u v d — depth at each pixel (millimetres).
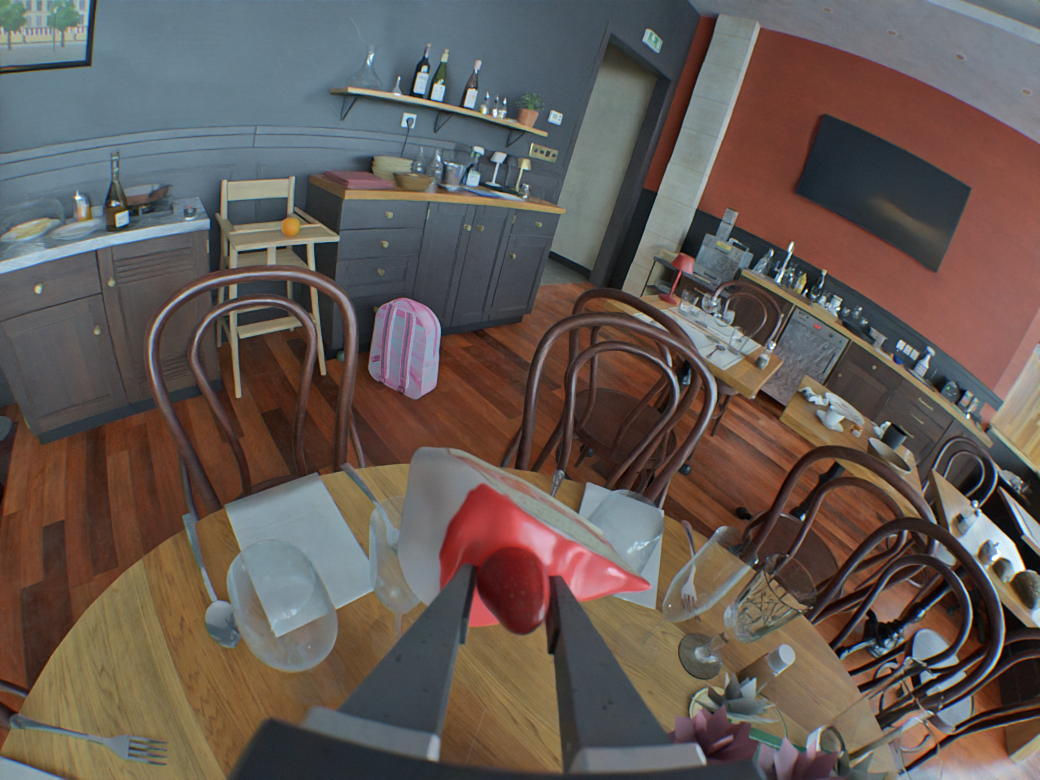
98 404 1112
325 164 1777
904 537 653
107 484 1030
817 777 104
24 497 792
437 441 1786
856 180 2436
